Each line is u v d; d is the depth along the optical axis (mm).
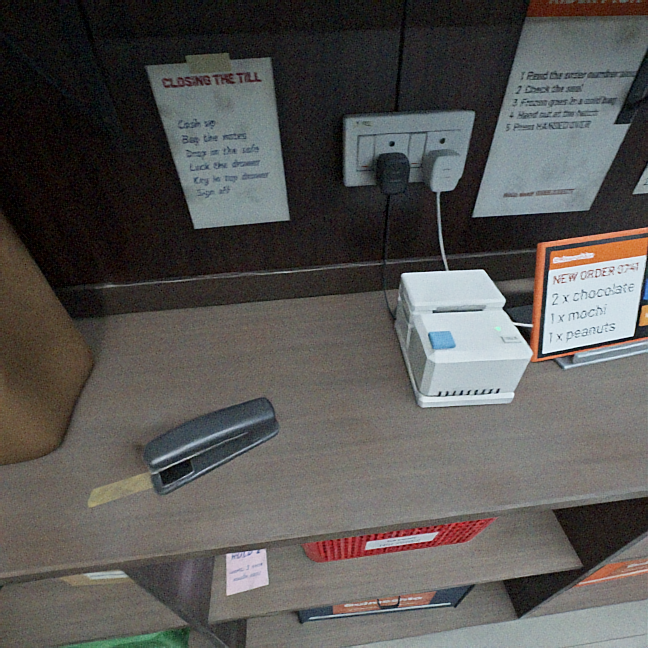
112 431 445
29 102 432
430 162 473
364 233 595
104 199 514
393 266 624
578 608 920
